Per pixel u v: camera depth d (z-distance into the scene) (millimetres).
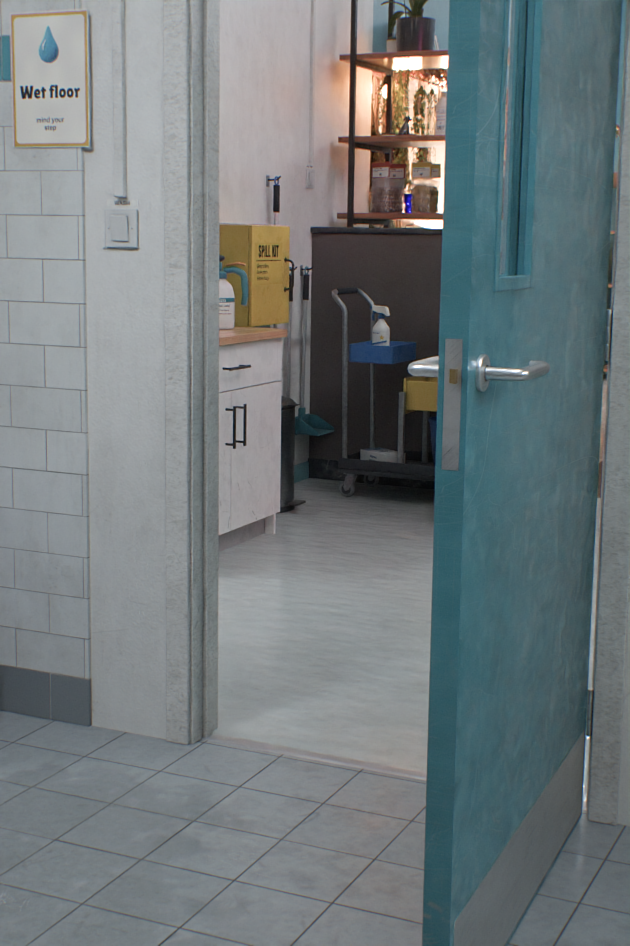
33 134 3227
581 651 2784
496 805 2242
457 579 1957
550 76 2192
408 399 6264
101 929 2431
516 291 2108
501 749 2244
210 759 3216
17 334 3333
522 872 2445
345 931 2436
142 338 3205
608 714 2858
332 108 6841
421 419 6646
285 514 6028
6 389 3370
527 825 2453
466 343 1901
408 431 6683
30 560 3415
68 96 3174
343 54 6720
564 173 2331
